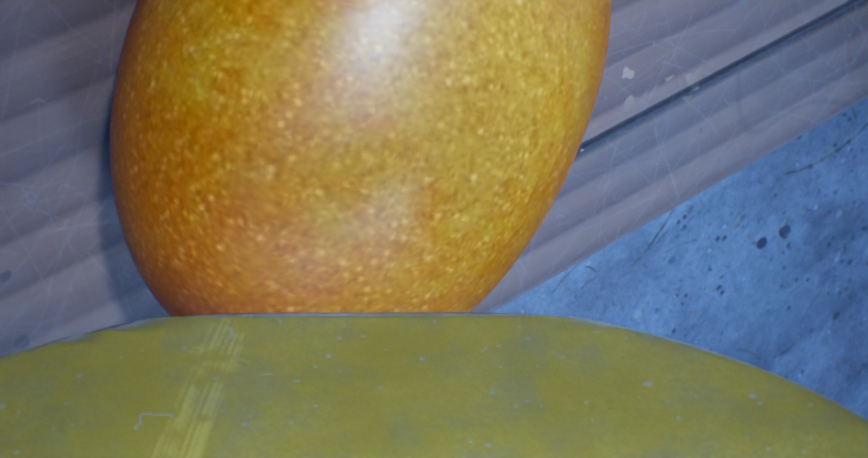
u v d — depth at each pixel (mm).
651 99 249
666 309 1614
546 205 169
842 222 1739
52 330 199
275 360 110
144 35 159
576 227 252
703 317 1663
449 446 103
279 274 155
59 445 102
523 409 106
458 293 164
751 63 260
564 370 110
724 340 1709
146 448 102
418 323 115
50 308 197
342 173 150
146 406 106
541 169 162
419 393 107
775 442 104
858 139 1679
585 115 168
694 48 249
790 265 1717
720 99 259
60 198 190
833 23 268
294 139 149
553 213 247
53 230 192
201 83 151
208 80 151
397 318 115
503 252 165
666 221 1543
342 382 108
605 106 243
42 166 187
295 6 148
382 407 106
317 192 150
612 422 105
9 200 186
